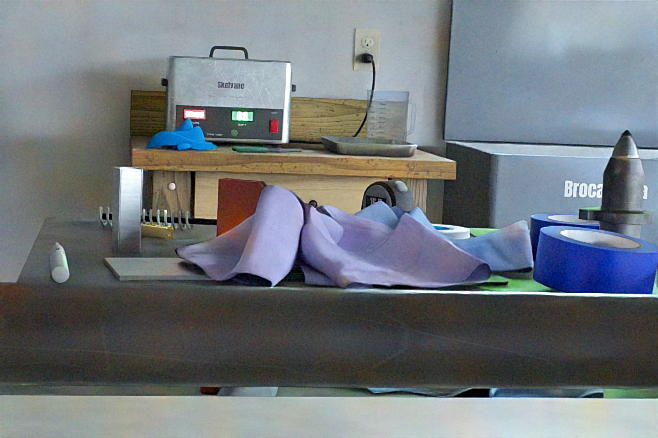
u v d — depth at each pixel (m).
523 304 0.295
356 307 0.288
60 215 3.520
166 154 2.976
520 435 0.388
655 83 3.684
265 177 3.081
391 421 0.397
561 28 3.617
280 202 1.289
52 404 0.399
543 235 1.272
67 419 0.383
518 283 1.328
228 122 3.200
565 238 1.258
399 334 0.286
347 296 0.290
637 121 3.693
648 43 3.662
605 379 0.298
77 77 3.484
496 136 3.636
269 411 0.402
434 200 3.678
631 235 1.384
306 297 0.288
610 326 0.295
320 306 0.286
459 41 3.578
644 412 0.422
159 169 2.978
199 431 0.377
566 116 3.658
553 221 1.465
